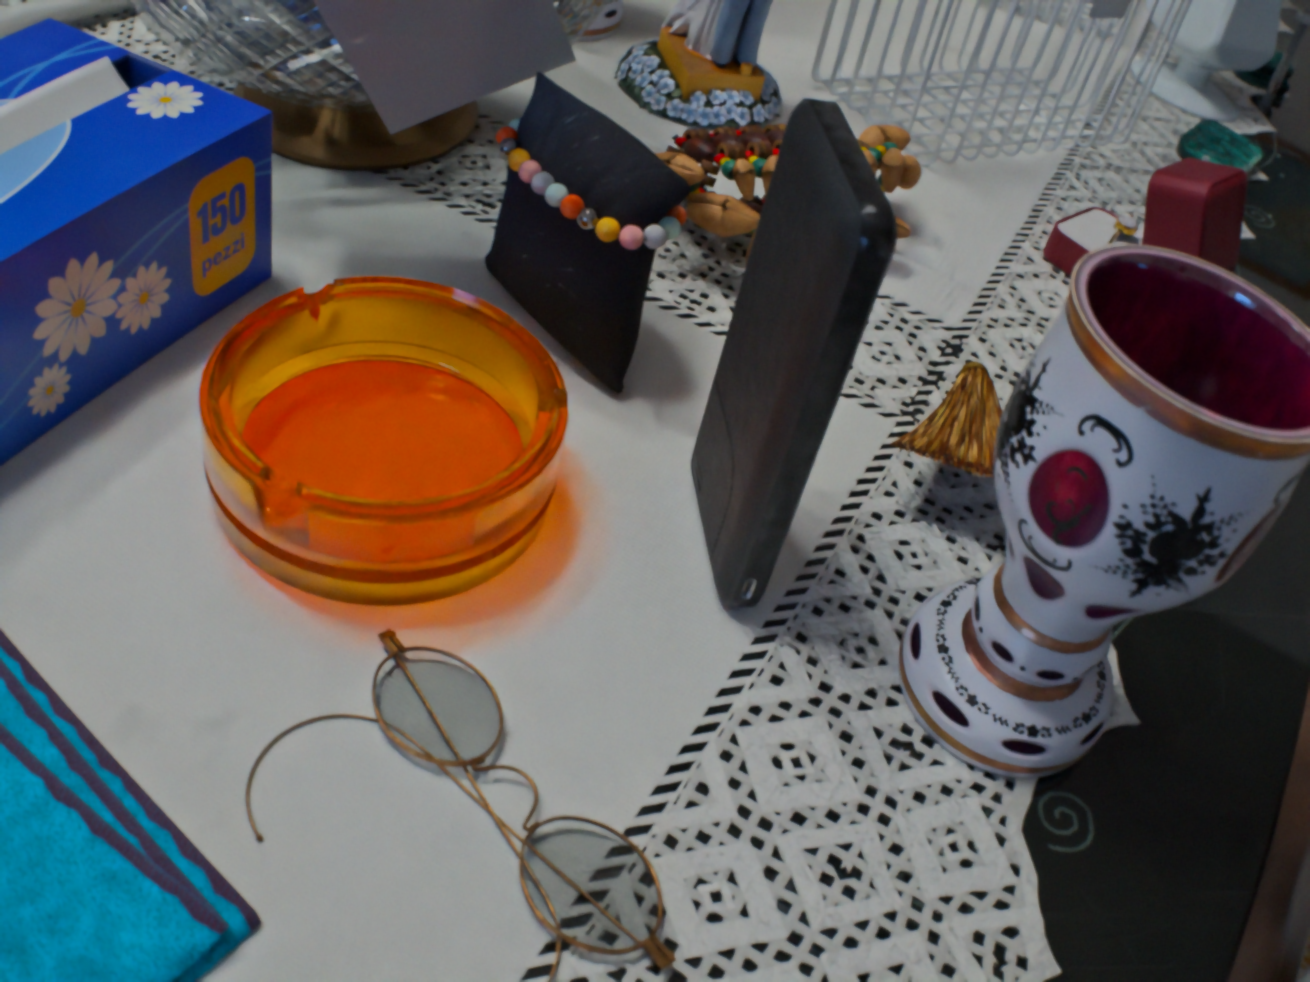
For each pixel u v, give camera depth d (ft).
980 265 1.822
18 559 1.097
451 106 1.459
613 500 1.312
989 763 1.128
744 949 0.967
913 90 2.222
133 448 1.229
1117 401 0.865
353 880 0.946
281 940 0.896
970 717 1.118
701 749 1.109
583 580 1.224
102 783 0.932
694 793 1.069
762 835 1.050
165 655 1.060
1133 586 0.935
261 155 1.339
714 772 1.089
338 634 1.117
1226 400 1.028
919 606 1.229
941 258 1.813
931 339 1.650
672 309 1.586
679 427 1.418
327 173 1.664
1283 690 1.303
